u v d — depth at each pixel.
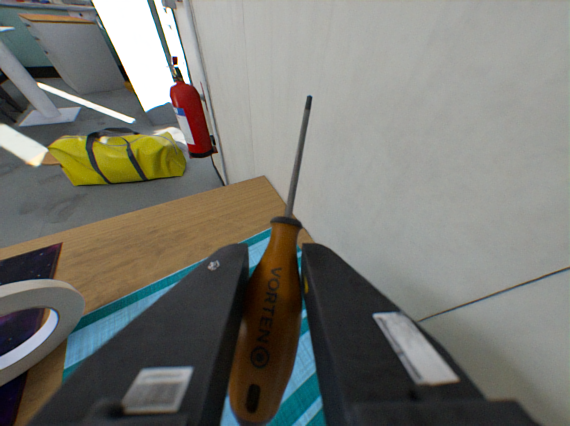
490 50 0.112
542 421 0.149
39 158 1.617
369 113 0.193
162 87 2.023
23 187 1.395
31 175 1.489
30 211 1.252
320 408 0.227
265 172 0.537
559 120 0.099
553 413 0.141
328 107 0.241
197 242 0.374
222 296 0.067
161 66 1.910
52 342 0.243
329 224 0.328
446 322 0.193
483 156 0.129
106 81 2.836
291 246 0.098
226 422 0.214
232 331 0.067
